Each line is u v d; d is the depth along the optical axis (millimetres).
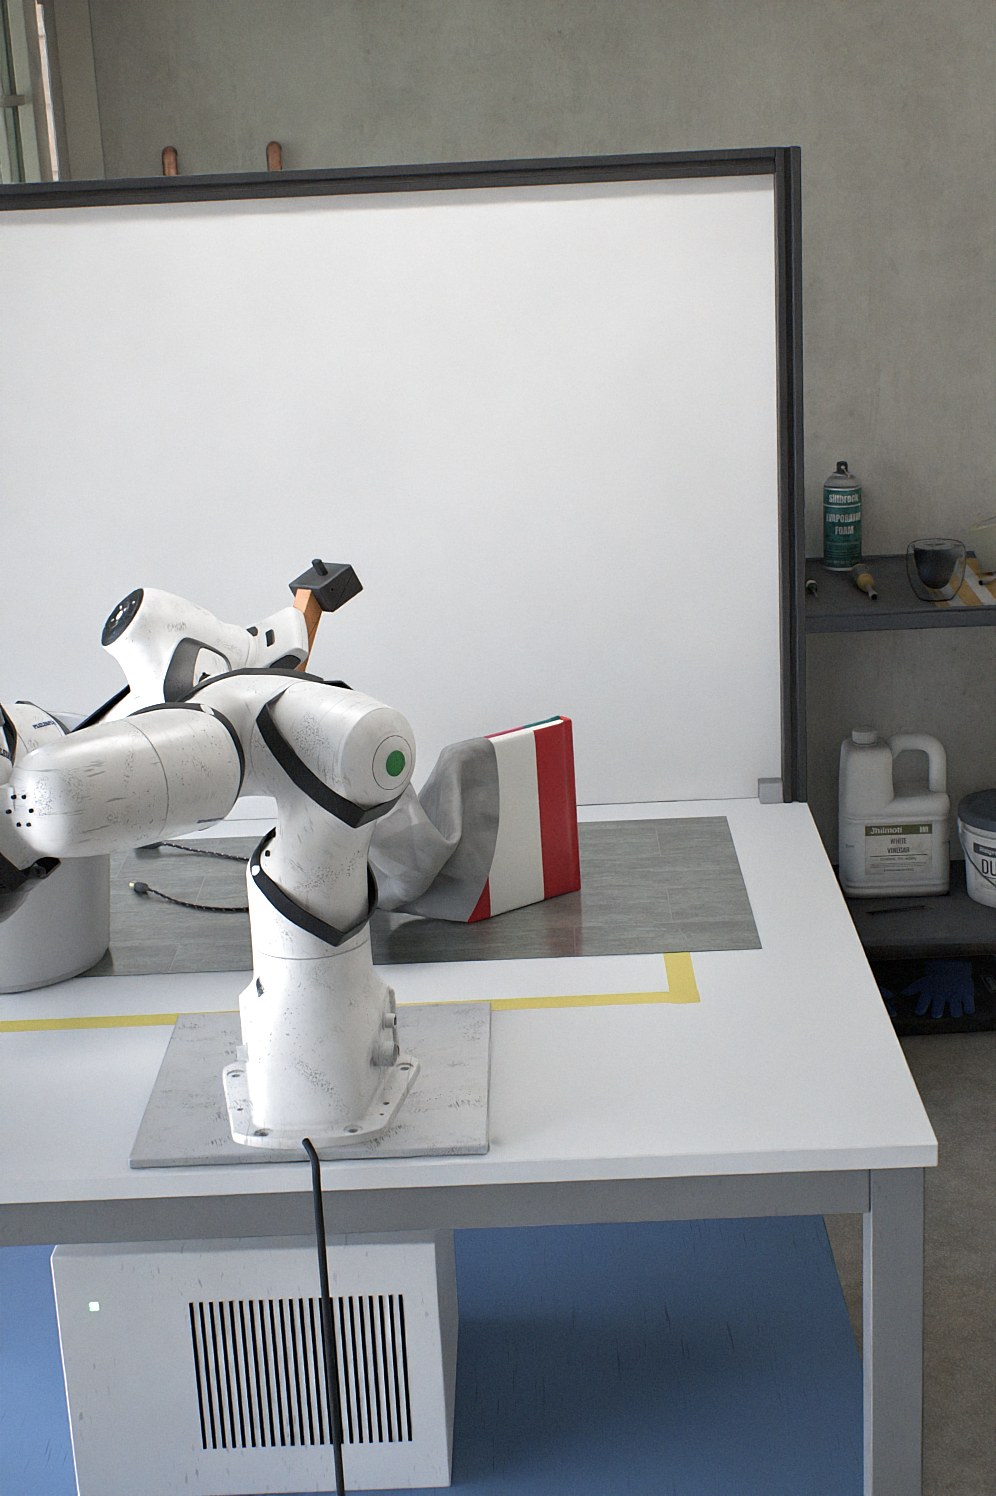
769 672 2916
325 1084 2057
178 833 1966
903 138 3853
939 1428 2828
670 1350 2591
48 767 1872
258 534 2868
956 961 4145
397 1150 2039
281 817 2055
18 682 2925
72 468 2845
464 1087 2150
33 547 2874
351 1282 2296
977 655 4109
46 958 2447
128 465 2844
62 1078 2237
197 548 2873
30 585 2888
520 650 2909
